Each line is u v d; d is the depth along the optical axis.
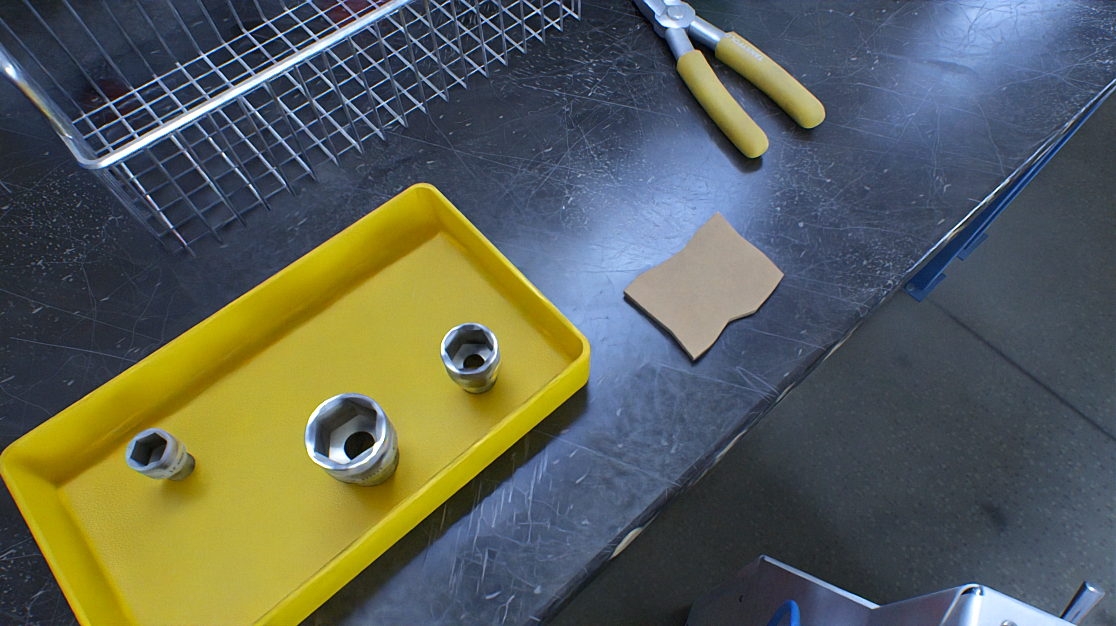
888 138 0.372
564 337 0.300
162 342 0.319
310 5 0.423
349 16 0.418
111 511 0.281
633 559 1.041
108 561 0.272
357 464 0.249
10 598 0.270
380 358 0.311
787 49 0.403
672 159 0.367
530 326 0.318
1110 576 1.029
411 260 0.335
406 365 0.310
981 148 0.369
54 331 0.322
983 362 1.185
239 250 0.342
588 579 0.277
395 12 0.420
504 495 0.286
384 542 0.265
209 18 0.394
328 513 0.280
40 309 0.327
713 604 0.809
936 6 0.419
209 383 0.306
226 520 0.279
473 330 0.285
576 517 0.282
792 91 0.370
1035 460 1.108
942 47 0.403
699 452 0.294
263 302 0.304
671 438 0.297
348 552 0.247
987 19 0.413
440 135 0.375
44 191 0.359
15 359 0.316
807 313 0.324
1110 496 1.082
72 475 0.288
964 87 0.389
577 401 0.305
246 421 0.298
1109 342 1.201
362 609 0.266
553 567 0.273
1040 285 1.254
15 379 0.311
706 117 0.380
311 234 0.346
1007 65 0.396
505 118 0.381
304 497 0.283
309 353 0.313
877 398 1.156
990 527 1.061
